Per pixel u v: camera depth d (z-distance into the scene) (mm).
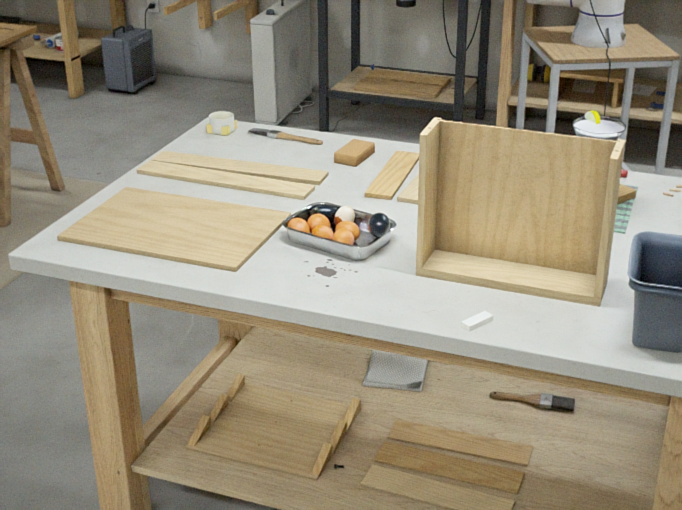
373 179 2530
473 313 1958
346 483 2411
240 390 2737
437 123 2014
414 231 2273
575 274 2053
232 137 2790
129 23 5936
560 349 1845
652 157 4803
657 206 2383
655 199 2418
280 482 2415
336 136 2792
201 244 2194
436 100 4889
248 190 2468
